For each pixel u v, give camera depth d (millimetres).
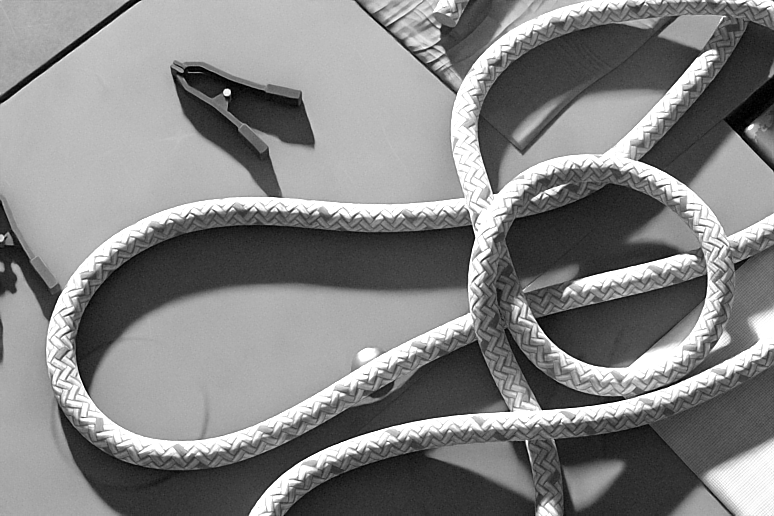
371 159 990
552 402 958
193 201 974
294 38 1007
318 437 941
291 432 930
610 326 973
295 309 961
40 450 927
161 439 934
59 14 999
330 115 995
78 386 928
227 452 923
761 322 980
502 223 951
